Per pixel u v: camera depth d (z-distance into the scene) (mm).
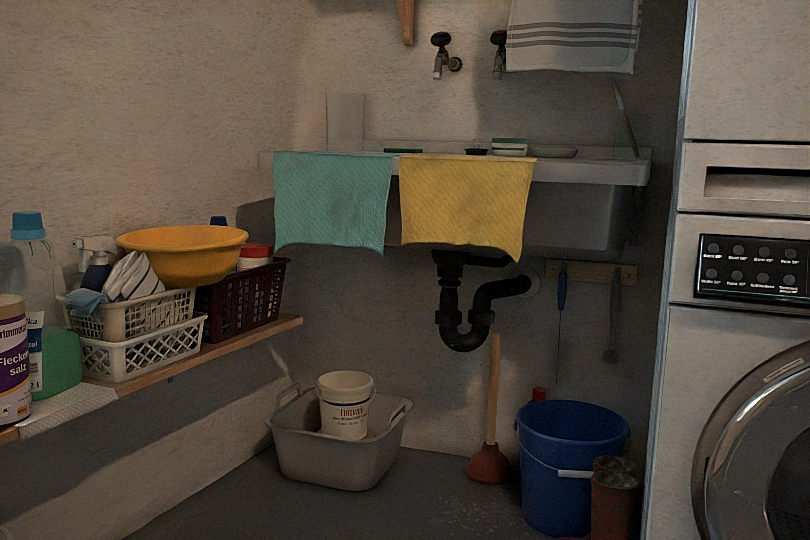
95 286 1416
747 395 1005
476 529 1747
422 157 1567
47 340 1275
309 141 2147
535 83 1893
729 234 969
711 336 999
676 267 999
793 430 946
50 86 1372
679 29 1754
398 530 1735
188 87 1703
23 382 1177
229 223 1918
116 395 1345
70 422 1512
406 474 2022
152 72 1593
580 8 1619
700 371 1011
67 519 1530
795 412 933
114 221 1565
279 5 1918
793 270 934
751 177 971
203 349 1606
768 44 915
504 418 2082
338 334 2224
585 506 1686
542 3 1649
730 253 963
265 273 1775
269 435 2193
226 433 1998
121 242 1466
